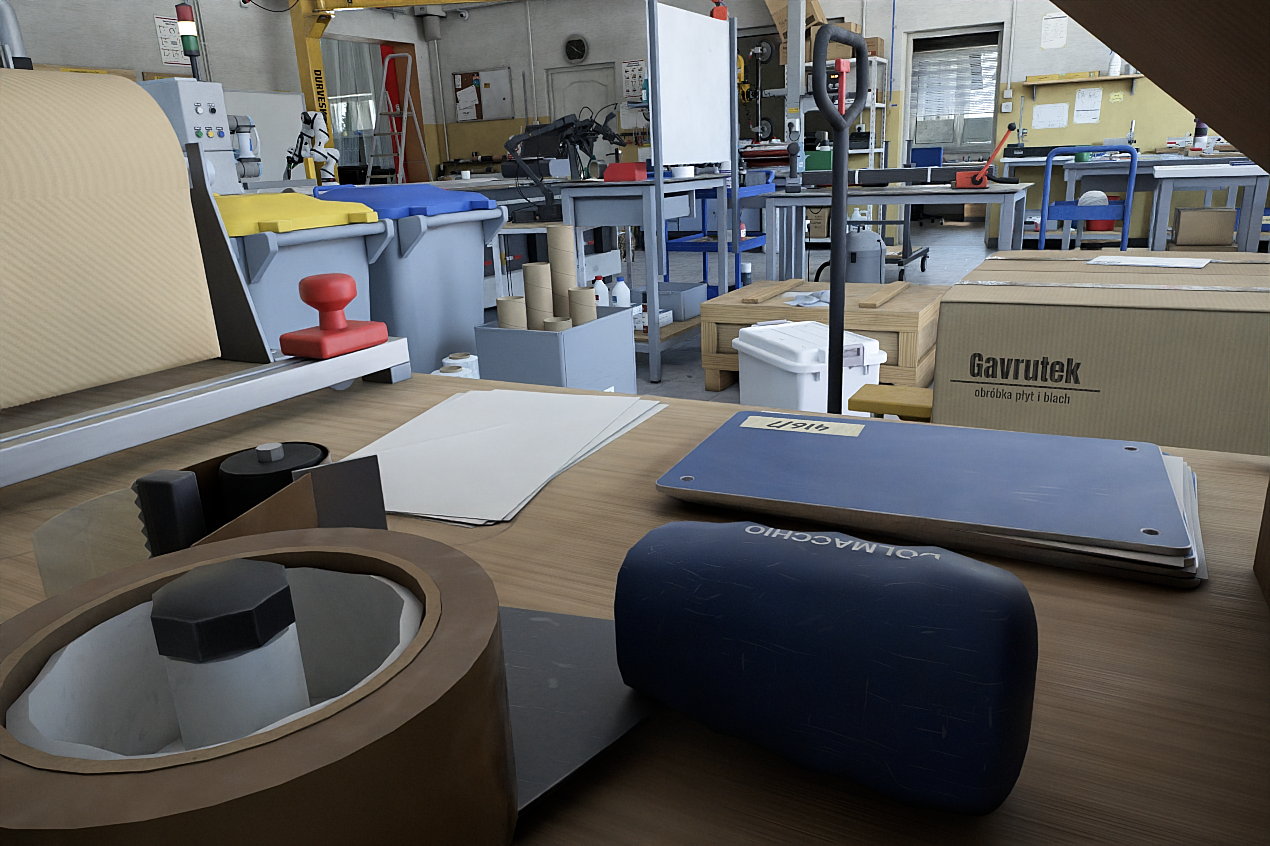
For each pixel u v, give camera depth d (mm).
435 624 173
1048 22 7917
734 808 206
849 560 198
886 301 3614
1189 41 171
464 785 159
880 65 8681
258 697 167
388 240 2355
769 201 4317
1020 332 1466
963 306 1497
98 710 182
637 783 215
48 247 549
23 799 129
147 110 609
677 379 4095
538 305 2615
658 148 3685
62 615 184
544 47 10359
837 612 191
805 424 448
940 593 183
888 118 8784
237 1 8748
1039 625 277
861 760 197
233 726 166
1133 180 3617
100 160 572
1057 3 270
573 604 303
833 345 2011
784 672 200
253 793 129
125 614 189
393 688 153
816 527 356
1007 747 182
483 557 343
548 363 2441
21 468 415
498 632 175
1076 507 333
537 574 326
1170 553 298
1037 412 1491
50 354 556
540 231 4245
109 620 186
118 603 191
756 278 7255
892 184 8944
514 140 4300
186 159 690
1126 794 205
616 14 9824
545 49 10360
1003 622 178
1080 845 190
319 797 134
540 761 209
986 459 388
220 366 707
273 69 9190
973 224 11192
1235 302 1363
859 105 1952
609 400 550
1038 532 314
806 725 201
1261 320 1305
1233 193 4766
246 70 8915
